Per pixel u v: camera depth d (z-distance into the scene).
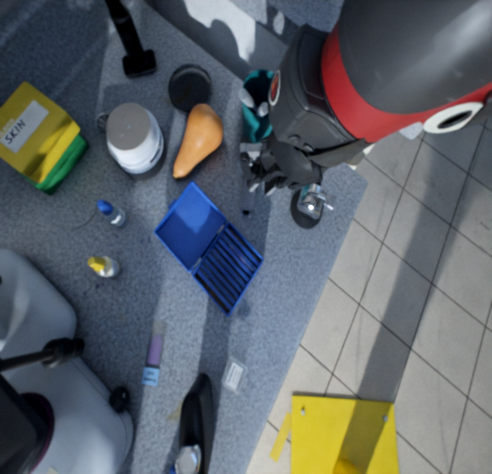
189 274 0.428
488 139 1.486
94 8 0.476
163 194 0.455
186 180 0.464
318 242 0.457
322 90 0.192
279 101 0.206
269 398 0.397
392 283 1.259
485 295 1.282
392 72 0.142
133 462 0.366
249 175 0.347
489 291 1.288
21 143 0.380
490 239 1.350
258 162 0.359
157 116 0.487
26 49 0.414
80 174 0.451
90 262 0.354
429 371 1.182
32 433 0.211
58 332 0.363
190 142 0.429
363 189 0.489
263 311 0.425
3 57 0.395
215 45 0.571
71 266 0.417
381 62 0.143
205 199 0.447
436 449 1.116
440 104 0.145
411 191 1.377
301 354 1.155
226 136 0.489
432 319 1.235
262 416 0.391
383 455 1.083
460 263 1.309
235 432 0.384
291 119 0.201
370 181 1.371
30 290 0.369
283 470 1.053
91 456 0.319
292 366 1.141
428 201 1.372
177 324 0.410
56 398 0.330
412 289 1.260
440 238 1.330
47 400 0.328
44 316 0.362
